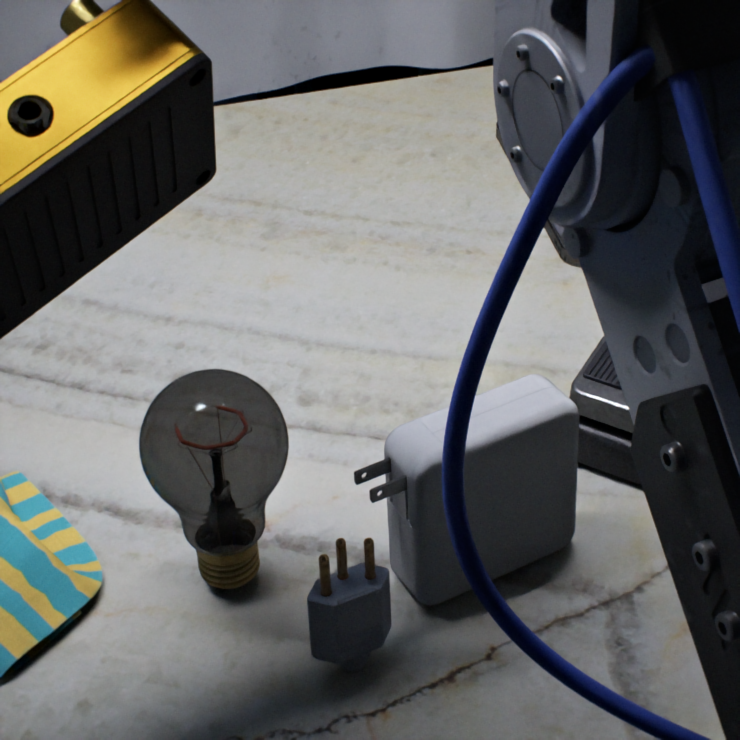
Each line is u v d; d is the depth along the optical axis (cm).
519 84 32.5
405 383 78.1
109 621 65.9
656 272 32.0
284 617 65.7
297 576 67.6
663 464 32.7
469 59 105.2
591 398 70.8
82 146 46.6
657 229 31.5
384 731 60.8
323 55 104.0
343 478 72.6
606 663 63.1
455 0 102.3
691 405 31.5
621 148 30.5
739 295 27.8
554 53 30.8
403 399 77.1
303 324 82.3
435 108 100.6
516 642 36.8
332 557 68.5
